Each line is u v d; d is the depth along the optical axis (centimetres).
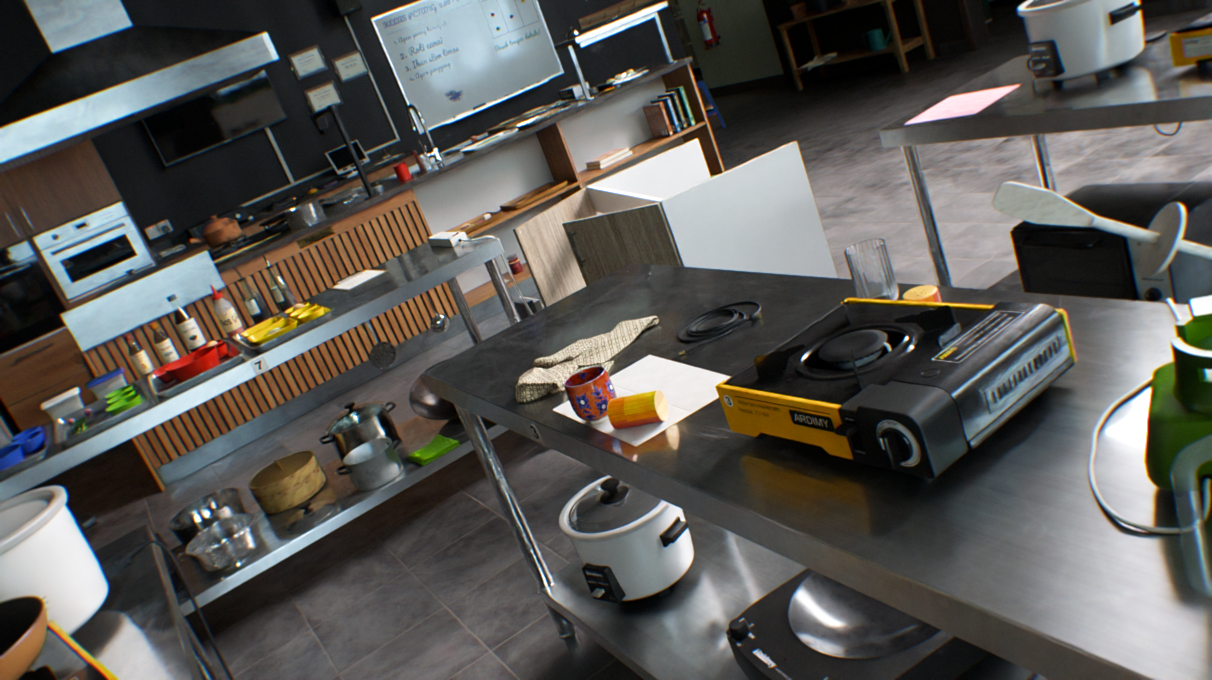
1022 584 88.8
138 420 293.2
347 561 341.1
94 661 124.4
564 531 214.1
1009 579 90.0
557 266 359.9
